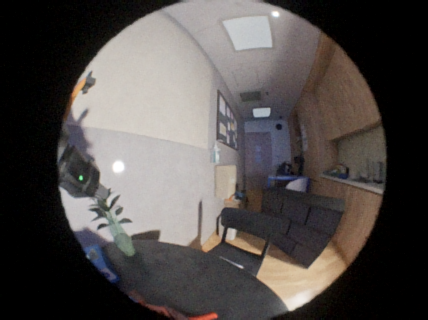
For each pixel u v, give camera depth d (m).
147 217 0.345
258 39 0.420
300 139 1.945
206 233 0.895
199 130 0.818
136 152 0.329
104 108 0.124
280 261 0.479
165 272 0.112
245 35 0.395
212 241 0.975
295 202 0.653
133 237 0.222
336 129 0.681
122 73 0.123
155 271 0.098
